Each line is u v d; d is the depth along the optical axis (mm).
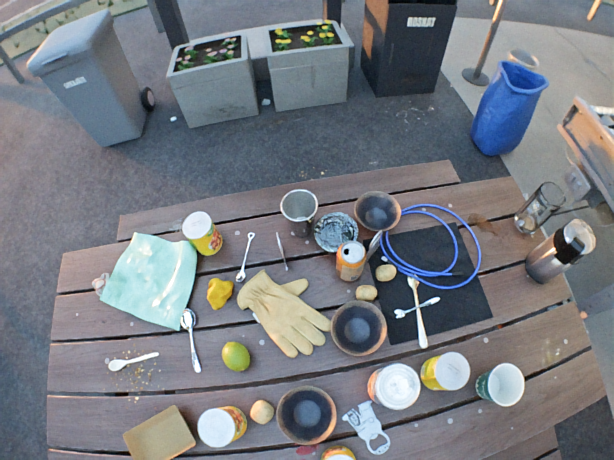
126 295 748
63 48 1281
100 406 603
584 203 1678
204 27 2935
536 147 1925
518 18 3077
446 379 543
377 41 1884
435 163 1309
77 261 804
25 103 2570
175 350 681
